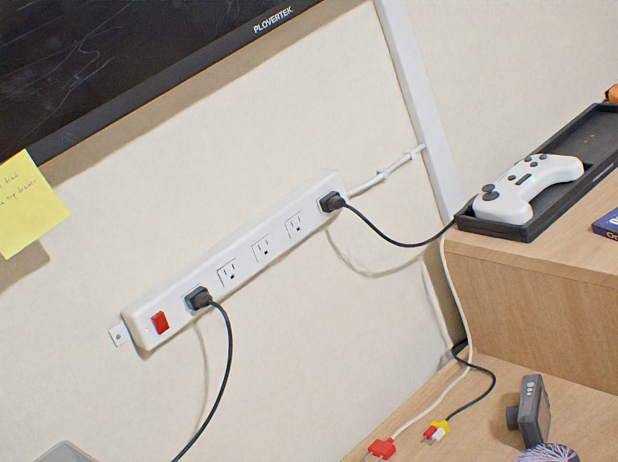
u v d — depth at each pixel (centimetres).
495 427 132.7
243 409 129.7
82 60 98.7
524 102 155.9
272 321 130.6
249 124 123.5
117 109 102.0
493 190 138.0
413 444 135.2
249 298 127.6
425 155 142.5
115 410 117.5
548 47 157.6
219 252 119.9
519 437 129.5
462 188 149.9
